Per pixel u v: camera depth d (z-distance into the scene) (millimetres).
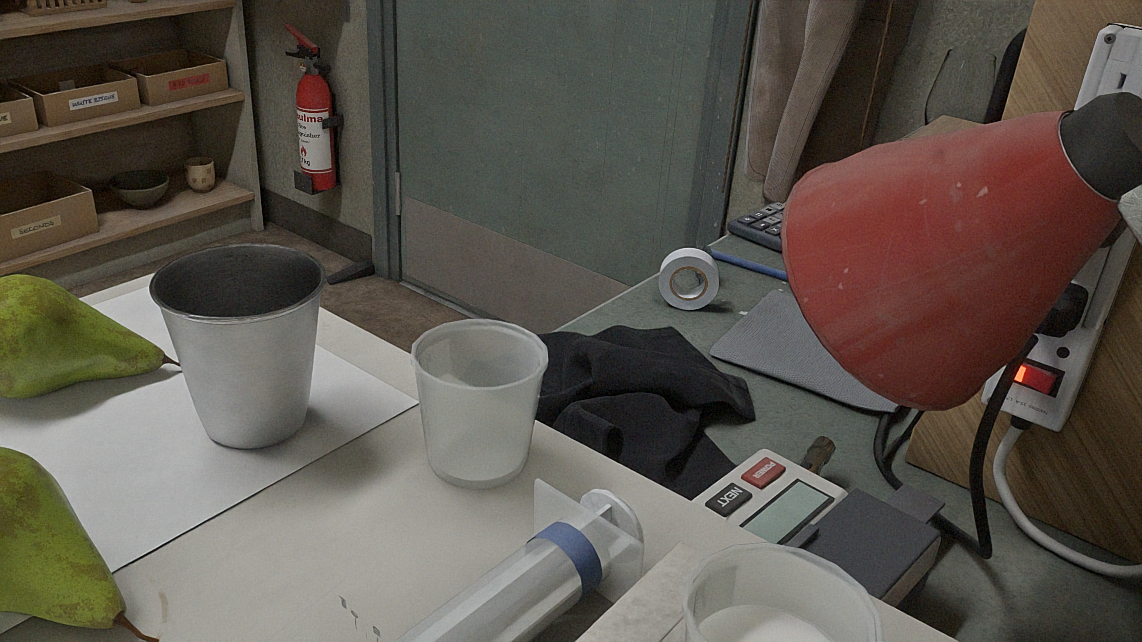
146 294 597
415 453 479
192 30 2646
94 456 460
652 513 452
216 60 2595
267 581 399
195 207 2620
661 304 954
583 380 787
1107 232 423
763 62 1628
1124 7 560
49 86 2405
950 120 1189
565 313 2241
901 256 444
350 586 400
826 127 1629
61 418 484
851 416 805
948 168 438
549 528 391
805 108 1522
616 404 740
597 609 398
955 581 643
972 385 482
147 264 2577
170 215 2566
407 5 2214
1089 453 662
